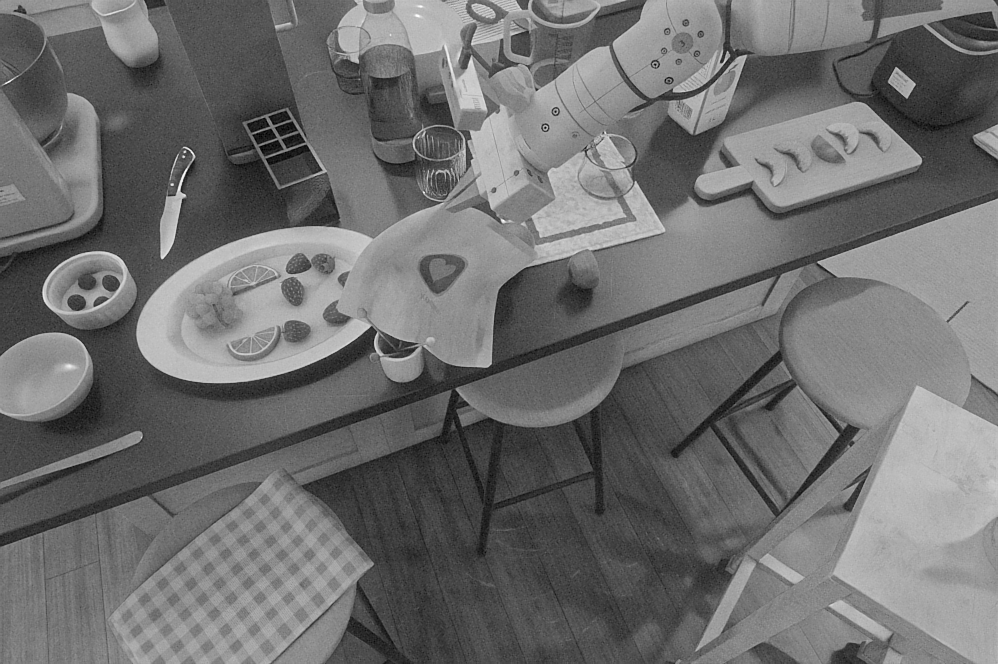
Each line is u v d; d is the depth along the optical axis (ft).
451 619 5.312
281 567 3.402
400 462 6.019
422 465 6.005
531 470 5.987
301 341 3.095
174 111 3.986
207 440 2.851
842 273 7.180
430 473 5.965
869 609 2.624
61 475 2.763
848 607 4.740
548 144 2.252
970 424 2.941
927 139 3.901
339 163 3.759
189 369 2.951
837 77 4.191
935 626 2.493
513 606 5.367
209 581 3.362
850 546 2.650
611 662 5.153
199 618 3.269
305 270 3.313
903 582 2.578
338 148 3.825
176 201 3.561
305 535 3.470
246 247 3.330
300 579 3.370
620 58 2.058
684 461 6.044
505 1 4.618
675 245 3.454
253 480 5.553
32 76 3.257
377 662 5.141
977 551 2.644
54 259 3.374
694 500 5.849
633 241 3.466
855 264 7.253
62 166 3.572
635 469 5.999
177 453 2.819
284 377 3.019
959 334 6.774
